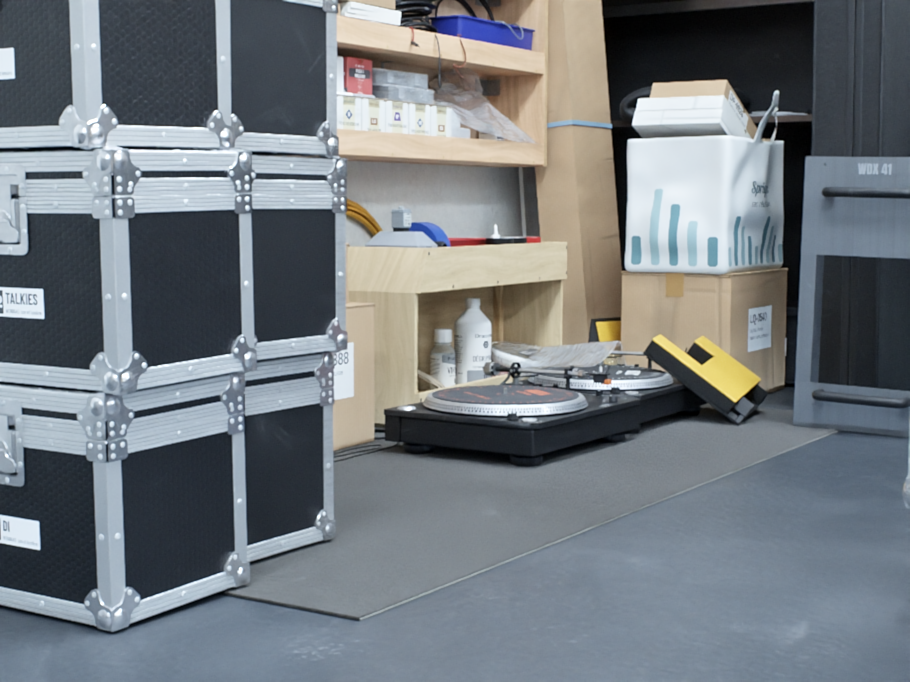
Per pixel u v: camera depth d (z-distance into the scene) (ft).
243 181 5.949
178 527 5.823
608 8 14.944
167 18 5.654
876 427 10.458
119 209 5.366
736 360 12.052
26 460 5.720
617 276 13.695
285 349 6.574
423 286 10.297
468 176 13.261
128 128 5.506
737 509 7.881
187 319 5.718
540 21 13.030
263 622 5.715
